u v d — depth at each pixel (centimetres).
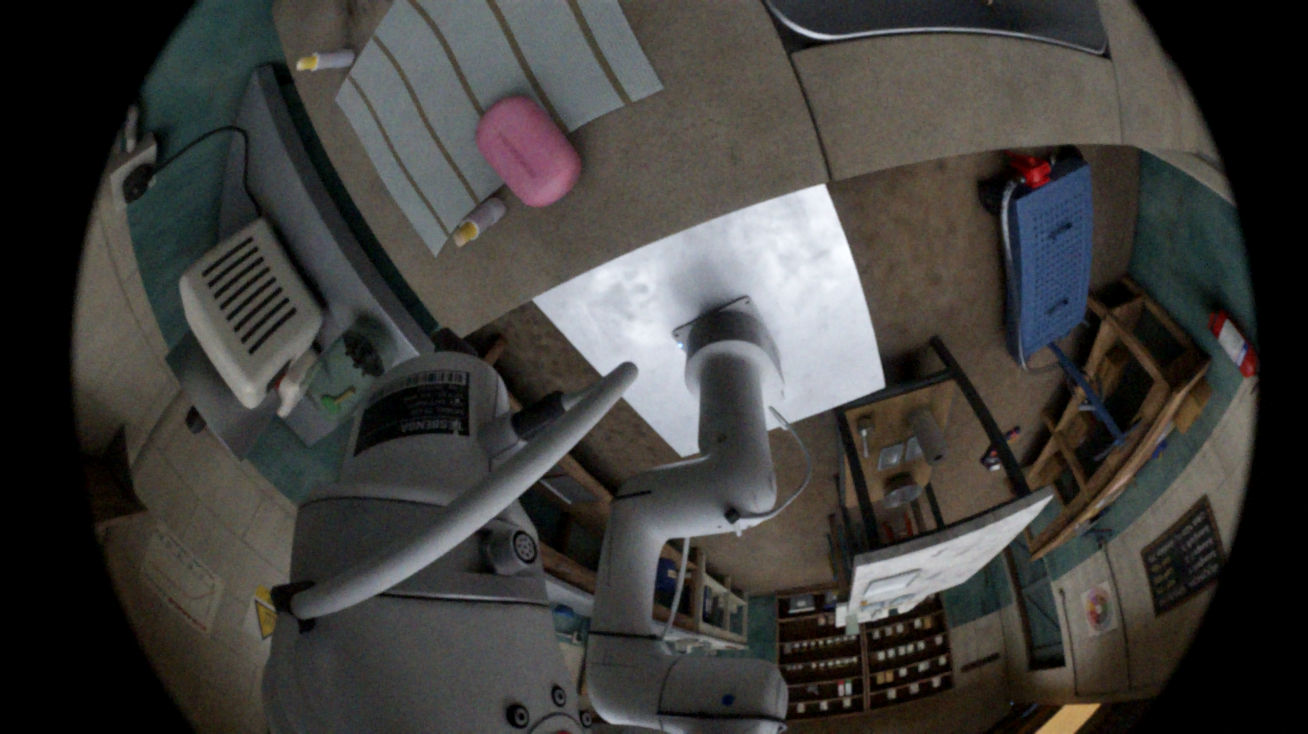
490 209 22.2
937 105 14.2
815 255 39.5
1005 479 191.6
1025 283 77.6
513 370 161.9
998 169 69.0
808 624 362.9
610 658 21.4
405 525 5.0
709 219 23.6
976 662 191.8
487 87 17.3
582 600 145.6
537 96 18.0
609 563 28.1
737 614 420.7
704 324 45.8
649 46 15.6
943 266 99.9
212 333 15.3
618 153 20.9
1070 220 55.4
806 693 286.0
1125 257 56.5
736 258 41.4
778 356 49.2
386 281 38.7
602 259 26.6
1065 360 80.4
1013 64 8.9
